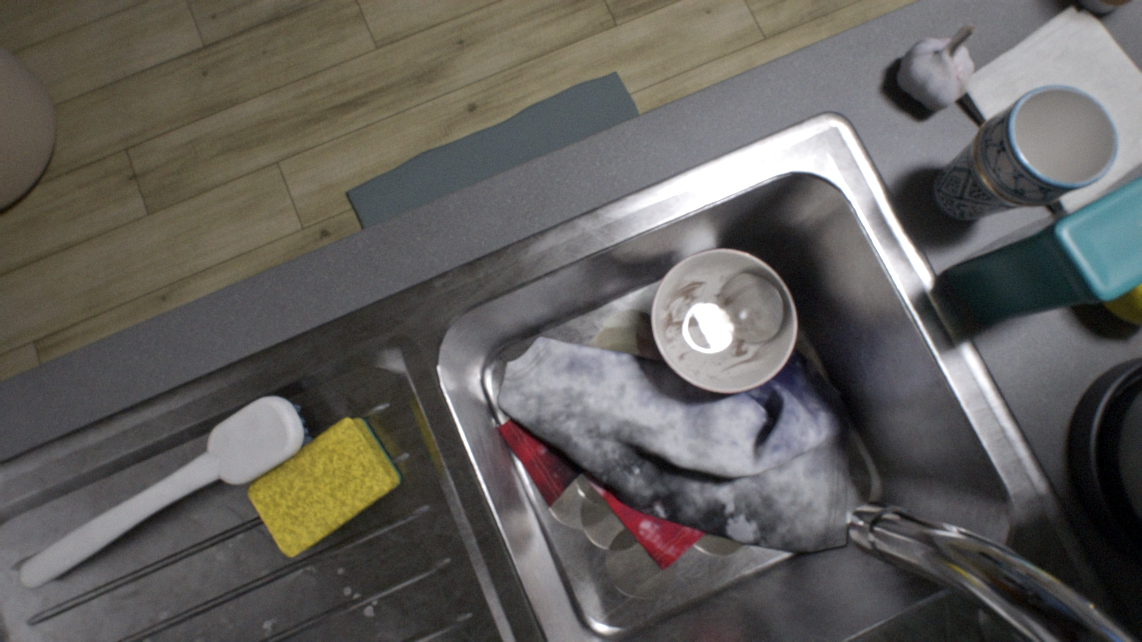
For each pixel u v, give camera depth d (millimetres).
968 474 508
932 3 548
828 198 534
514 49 1537
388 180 1465
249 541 473
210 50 1534
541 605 486
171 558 468
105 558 470
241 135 1496
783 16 1555
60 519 475
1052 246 394
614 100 1502
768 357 620
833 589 534
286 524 442
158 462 483
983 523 499
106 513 442
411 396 488
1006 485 475
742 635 526
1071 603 171
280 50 1535
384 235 510
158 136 1495
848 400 642
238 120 1503
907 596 477
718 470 593
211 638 461
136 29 1544
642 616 620
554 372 650
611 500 633
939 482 549
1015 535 469
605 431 614
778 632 506
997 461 478
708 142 525
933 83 496
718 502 632
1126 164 508
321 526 442
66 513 476
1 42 1537
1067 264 390
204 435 486
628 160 522
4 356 1403
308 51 1534
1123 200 391
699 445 610
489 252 508
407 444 486
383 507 477
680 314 660
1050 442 483
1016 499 473
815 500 637
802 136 523
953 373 490
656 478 636
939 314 498
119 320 1418
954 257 508
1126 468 443
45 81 1519
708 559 629
